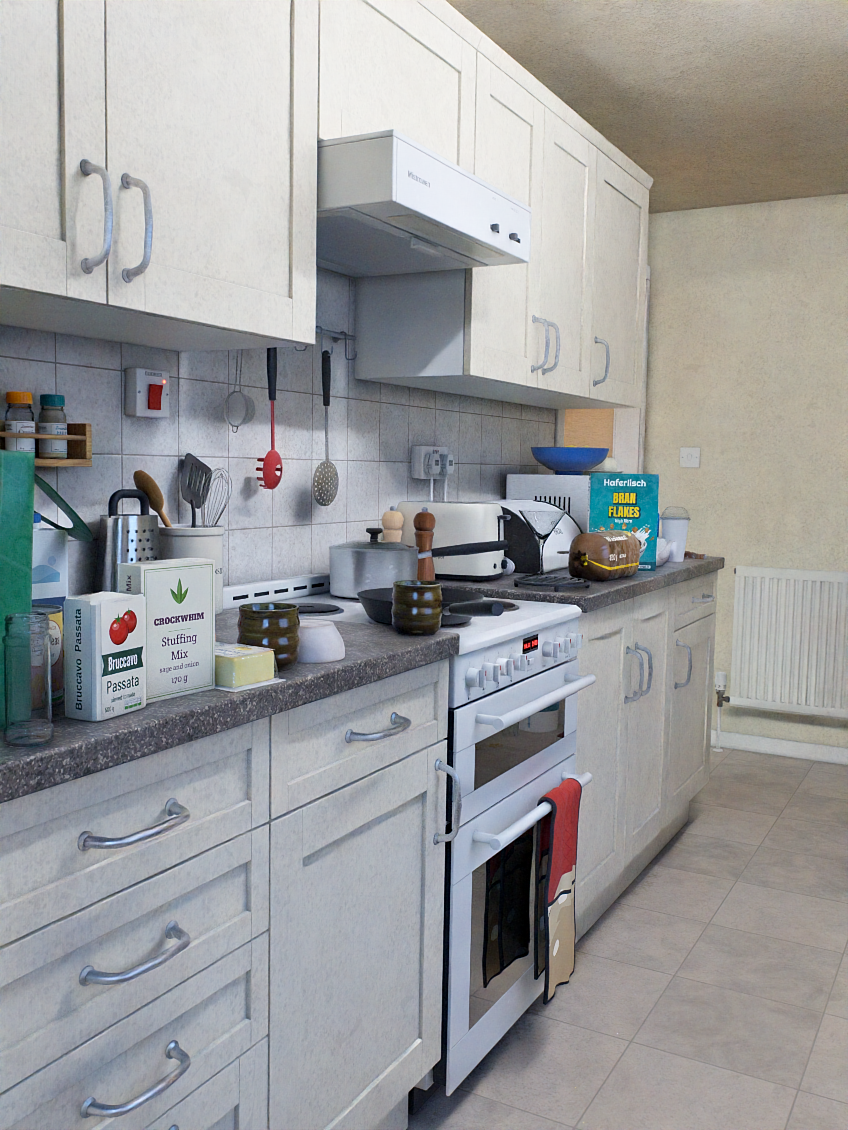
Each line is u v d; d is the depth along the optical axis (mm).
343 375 2516
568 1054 2138
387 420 2707
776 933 2717
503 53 2437
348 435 2550
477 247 2141
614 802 2657
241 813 1304
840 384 4226
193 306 1583
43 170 1335
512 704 2003
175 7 1524
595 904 2753
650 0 2488
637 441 4598
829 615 4237
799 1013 2316
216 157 1621
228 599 2129
